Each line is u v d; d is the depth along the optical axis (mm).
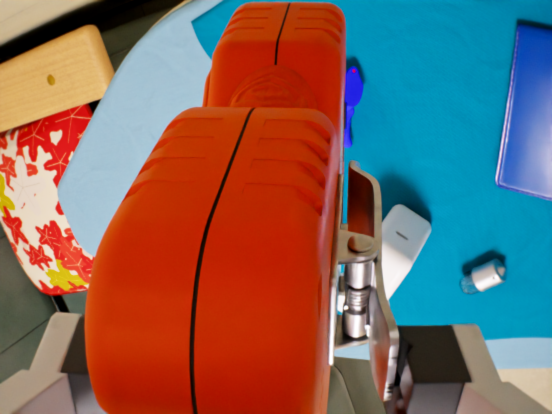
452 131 372
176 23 428
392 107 384
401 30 360
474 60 348
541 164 348
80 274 1097
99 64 789
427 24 351
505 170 360
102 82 797
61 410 95
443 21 346
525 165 353
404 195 407
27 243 1113
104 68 793
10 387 90
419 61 363
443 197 395
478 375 98
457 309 426
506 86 346
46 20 849
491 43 339
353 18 370
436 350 104
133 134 490
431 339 106
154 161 97
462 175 382
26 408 88
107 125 499
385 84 379
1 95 897
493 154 367
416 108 377
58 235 1057
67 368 96
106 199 537
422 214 407
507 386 96
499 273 385
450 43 350
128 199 88
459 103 363
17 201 1070
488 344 427
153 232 81
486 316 417
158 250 79
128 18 1464
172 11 446
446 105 368
